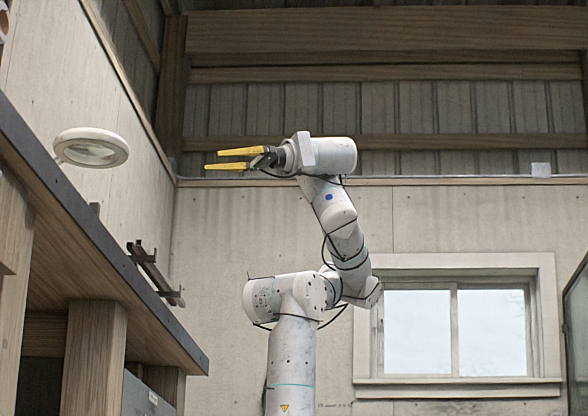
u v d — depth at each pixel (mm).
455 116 5609
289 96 5753
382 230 5197
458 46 5537
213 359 5024
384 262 5113
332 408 4875
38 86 3190
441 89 5681
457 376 4991
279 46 5638
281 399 2345
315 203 2536
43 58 3235
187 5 6144
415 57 5732
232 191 5358
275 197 5322
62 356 1768
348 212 2491
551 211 5147
